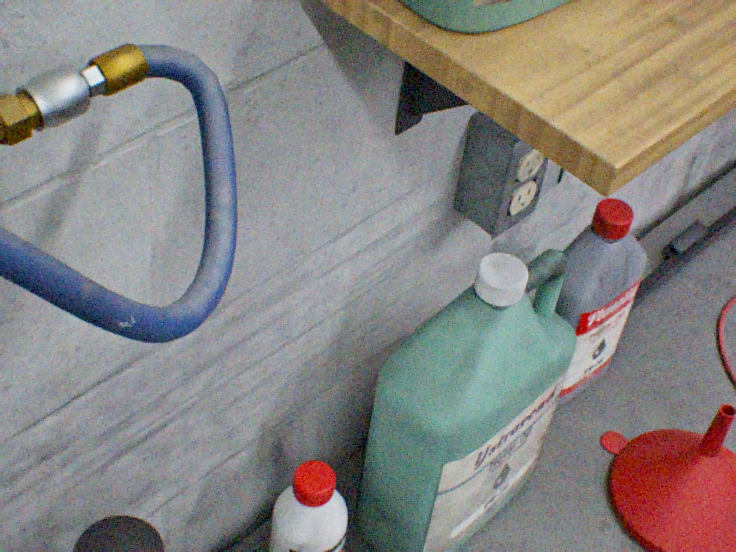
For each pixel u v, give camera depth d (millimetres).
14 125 589
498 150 1032
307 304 1021
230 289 921
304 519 1011
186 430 995
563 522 1192
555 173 1236
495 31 706
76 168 724
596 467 1241
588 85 680
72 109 609
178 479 1033
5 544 899
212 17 734
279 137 854
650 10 737
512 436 1078
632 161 646
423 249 1118
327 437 1204
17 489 870
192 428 1001
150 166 771
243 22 757
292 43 804
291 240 944
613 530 1192
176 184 801
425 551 1110
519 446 1113
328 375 1126
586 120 659
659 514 1172
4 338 765
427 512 1064
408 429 1003
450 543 1128
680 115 671
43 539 933
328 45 834
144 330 556
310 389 1116
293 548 1025
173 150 779
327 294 1036
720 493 1166
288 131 858
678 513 1166
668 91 684
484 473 1078
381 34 717
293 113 850
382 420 1025
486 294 981
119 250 798
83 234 762
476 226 1172
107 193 757
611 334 1255
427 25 703
